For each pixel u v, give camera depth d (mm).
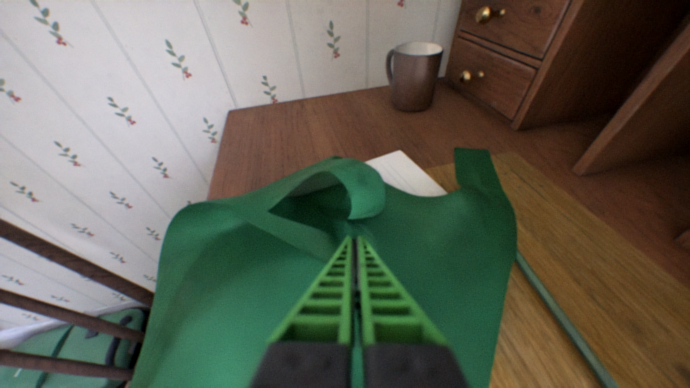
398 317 70
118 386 662
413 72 354
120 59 383
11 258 602
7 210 514
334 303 78
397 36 449
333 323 69
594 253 206
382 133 360
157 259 725
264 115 425
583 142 315
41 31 342
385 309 77
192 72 416
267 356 57
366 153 327
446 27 457
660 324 167
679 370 149
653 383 145
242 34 395
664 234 215
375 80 497
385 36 444
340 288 88
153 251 697
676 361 152
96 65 381
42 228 563
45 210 533
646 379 147
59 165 474
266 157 335
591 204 243
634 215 231
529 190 261
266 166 321
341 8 401
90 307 815
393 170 296
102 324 370
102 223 591
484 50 365
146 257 708
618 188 256
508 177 277
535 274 189
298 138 365
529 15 289
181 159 522
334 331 69
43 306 318
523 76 312
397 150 328
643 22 268
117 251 666
